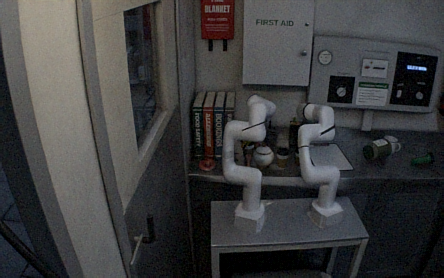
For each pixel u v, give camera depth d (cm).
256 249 146.5
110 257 69.3
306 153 147.5
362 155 193.4
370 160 188.3
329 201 151.4
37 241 46.4
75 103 53.2
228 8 171.2
